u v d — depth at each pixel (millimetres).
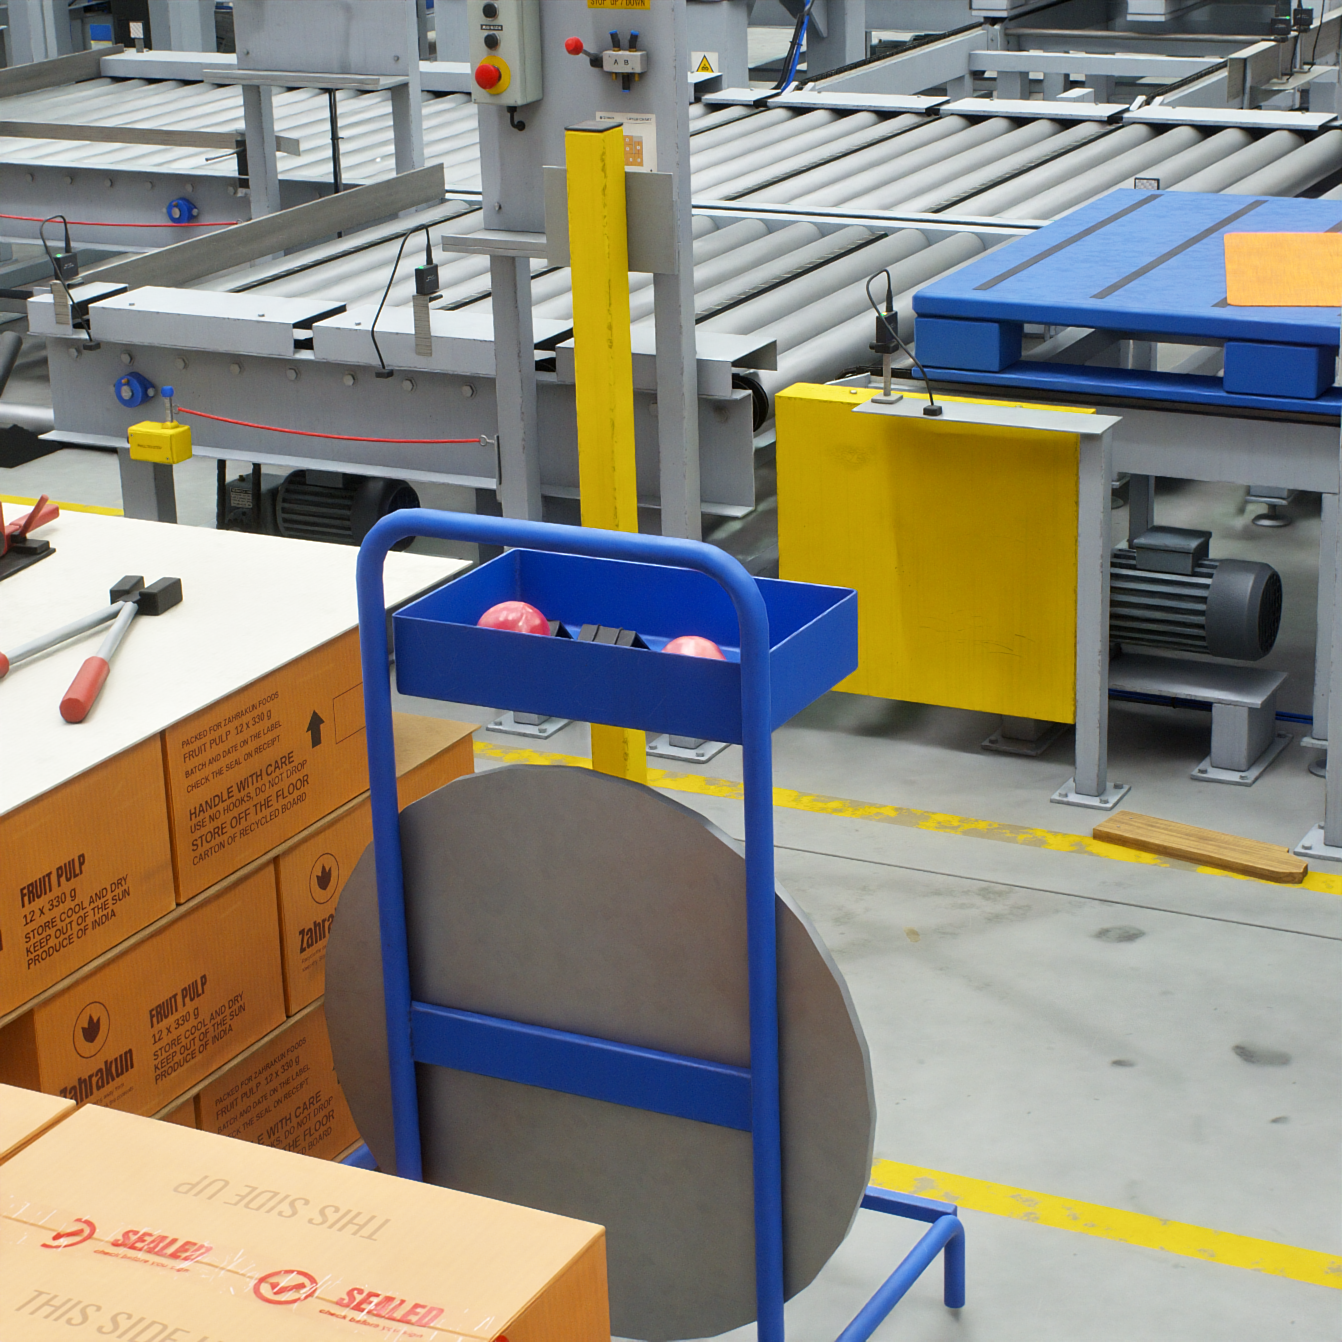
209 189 7110
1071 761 4915
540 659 2768
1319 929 4259
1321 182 7260
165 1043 3076
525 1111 2944
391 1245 1861
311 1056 3326
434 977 2945
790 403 4893
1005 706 4884
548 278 5778
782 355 5100
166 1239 1878
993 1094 3815
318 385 5264
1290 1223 3485
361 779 3352
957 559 4841
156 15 9597
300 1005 3298
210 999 3138
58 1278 1836
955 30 8837
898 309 5446
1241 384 4656
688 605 2953
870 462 4859
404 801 3437
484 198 4855
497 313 4915
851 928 4314
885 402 4739
